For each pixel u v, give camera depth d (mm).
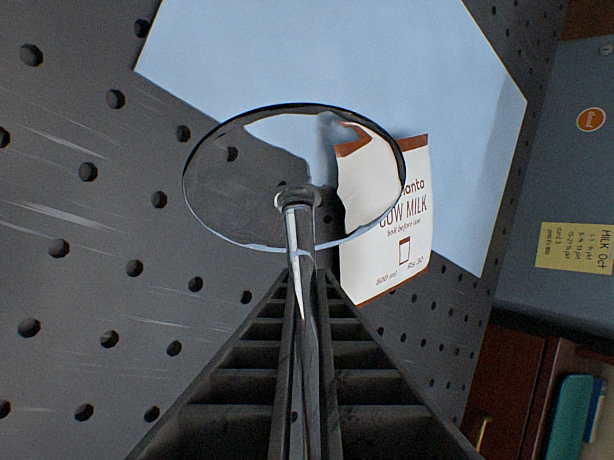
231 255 370
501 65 642
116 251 305
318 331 125
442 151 563
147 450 70
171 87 313
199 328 358
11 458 276
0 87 249
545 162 862
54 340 285
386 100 475
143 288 322
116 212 302
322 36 403
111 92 302
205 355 365
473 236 648
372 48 450
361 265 438
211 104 336
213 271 360
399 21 474
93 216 292
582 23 1417
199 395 85
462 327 669
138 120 304
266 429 79
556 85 887
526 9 684
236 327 383
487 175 654
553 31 773
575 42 884
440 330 625
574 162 826
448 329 640
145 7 298
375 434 80
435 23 518
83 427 305
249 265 384
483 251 676
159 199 334
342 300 124
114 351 313
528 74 717
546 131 877
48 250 287
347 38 424
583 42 873
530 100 735
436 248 582
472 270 659
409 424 79
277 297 131
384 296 524
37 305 276
